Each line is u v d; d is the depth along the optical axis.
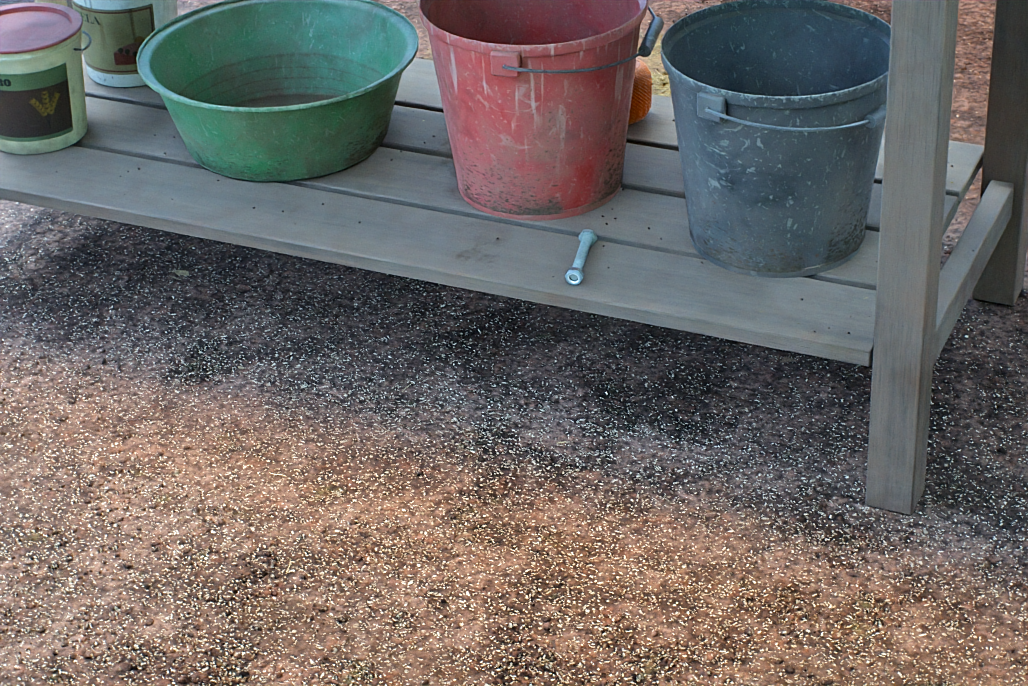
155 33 2.924
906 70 2.251
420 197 2.785
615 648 2.341
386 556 2.492
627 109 2.719
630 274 2.606
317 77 3.035
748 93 2.700
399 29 2.923
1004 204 2.774
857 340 2.467
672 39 2.600
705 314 2.524
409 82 3.072
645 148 2.879
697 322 2.518
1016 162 2.799
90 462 2.666
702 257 2.646
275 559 2.492
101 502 2.595
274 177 2.820
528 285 2.592
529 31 2.831
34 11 2.947
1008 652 2.317
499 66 2.576
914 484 2.503
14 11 2.946
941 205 2.356
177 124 2.846
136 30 3.038
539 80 2.600
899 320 2.401
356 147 2.837
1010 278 2.884
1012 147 2.791
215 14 2.987
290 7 3.014
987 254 2.729
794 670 2.303
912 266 2.361
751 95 2.435
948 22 2.222
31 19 2.924
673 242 2.667
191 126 2.805
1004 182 2.814
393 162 2.868
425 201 2.775
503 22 2.819
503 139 2.659
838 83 2.667
